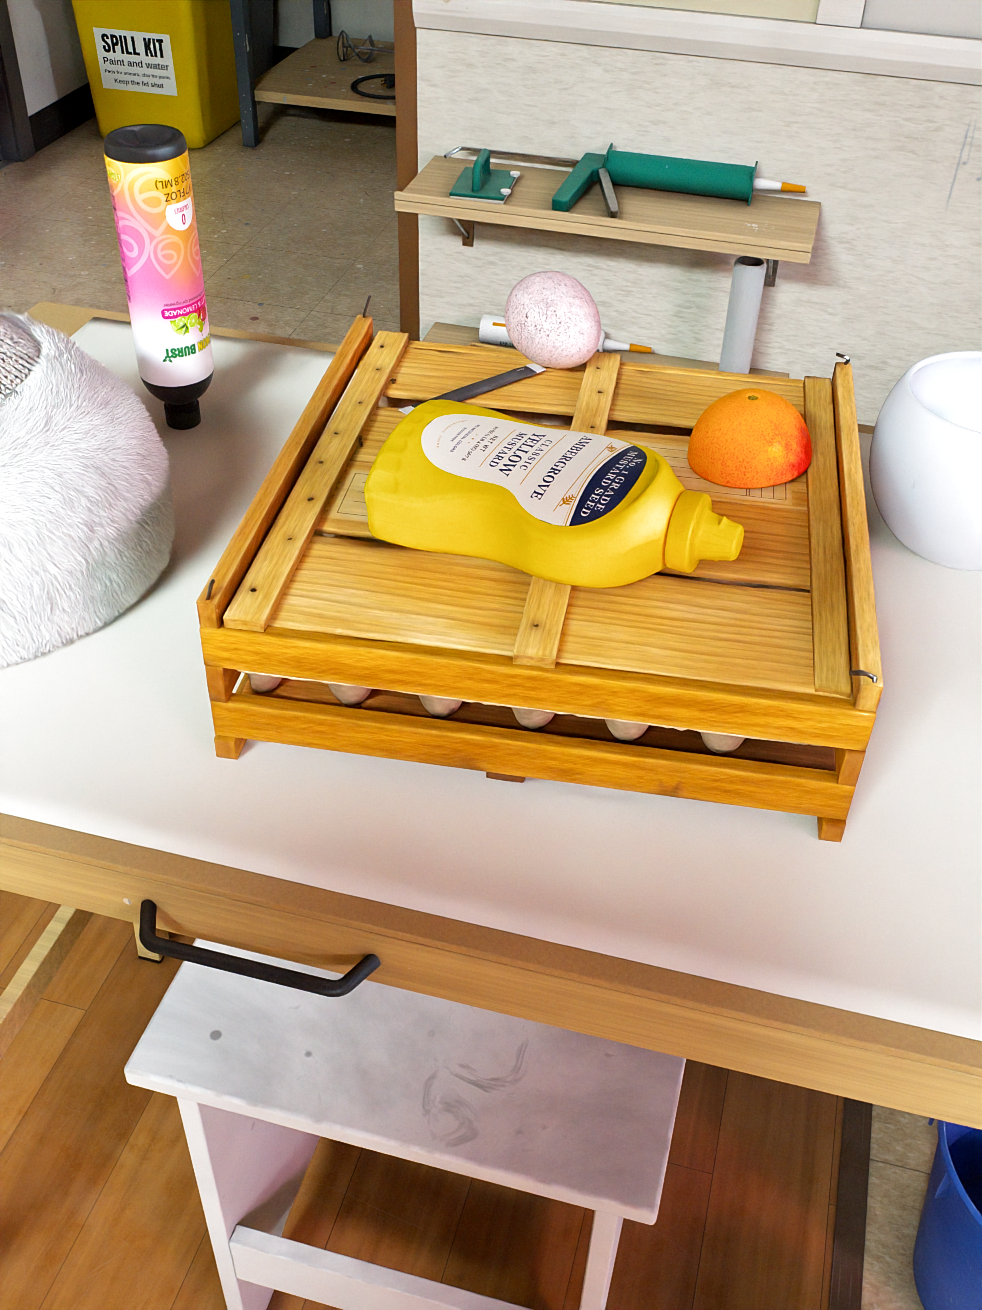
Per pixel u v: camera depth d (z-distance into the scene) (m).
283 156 3.881
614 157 2.054
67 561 0.732
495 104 2.109
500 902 0.632
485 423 0.699
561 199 1.984
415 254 2.415
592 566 0.645
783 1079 0.608
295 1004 1.009
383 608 0.665
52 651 0.768
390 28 4.285
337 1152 1.450
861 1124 1.489
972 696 0.757
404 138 2.285
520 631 0.642
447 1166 0.922
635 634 0.653
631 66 2.018
